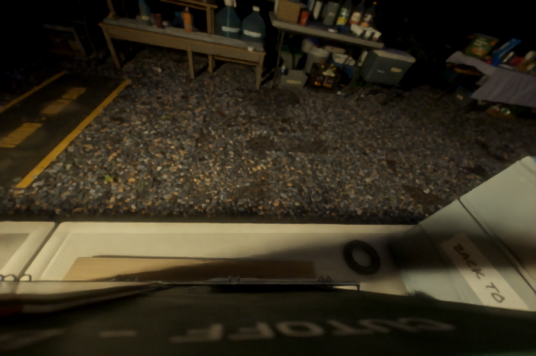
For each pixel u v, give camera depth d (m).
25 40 2.245
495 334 0.058
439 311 0.095
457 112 3.325
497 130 3.099
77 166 1.272
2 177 1.121
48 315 0.079
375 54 2.465
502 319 0.078
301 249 0.400
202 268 0.331
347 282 0.221
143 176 1.308
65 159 1.287
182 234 0.376
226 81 2.514
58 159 1.281
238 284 0.197
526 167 0.242
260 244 0.391
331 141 2.018
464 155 2.337
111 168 1.303
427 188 1.786
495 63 2.676
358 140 2.132
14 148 1.264
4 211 1.016
